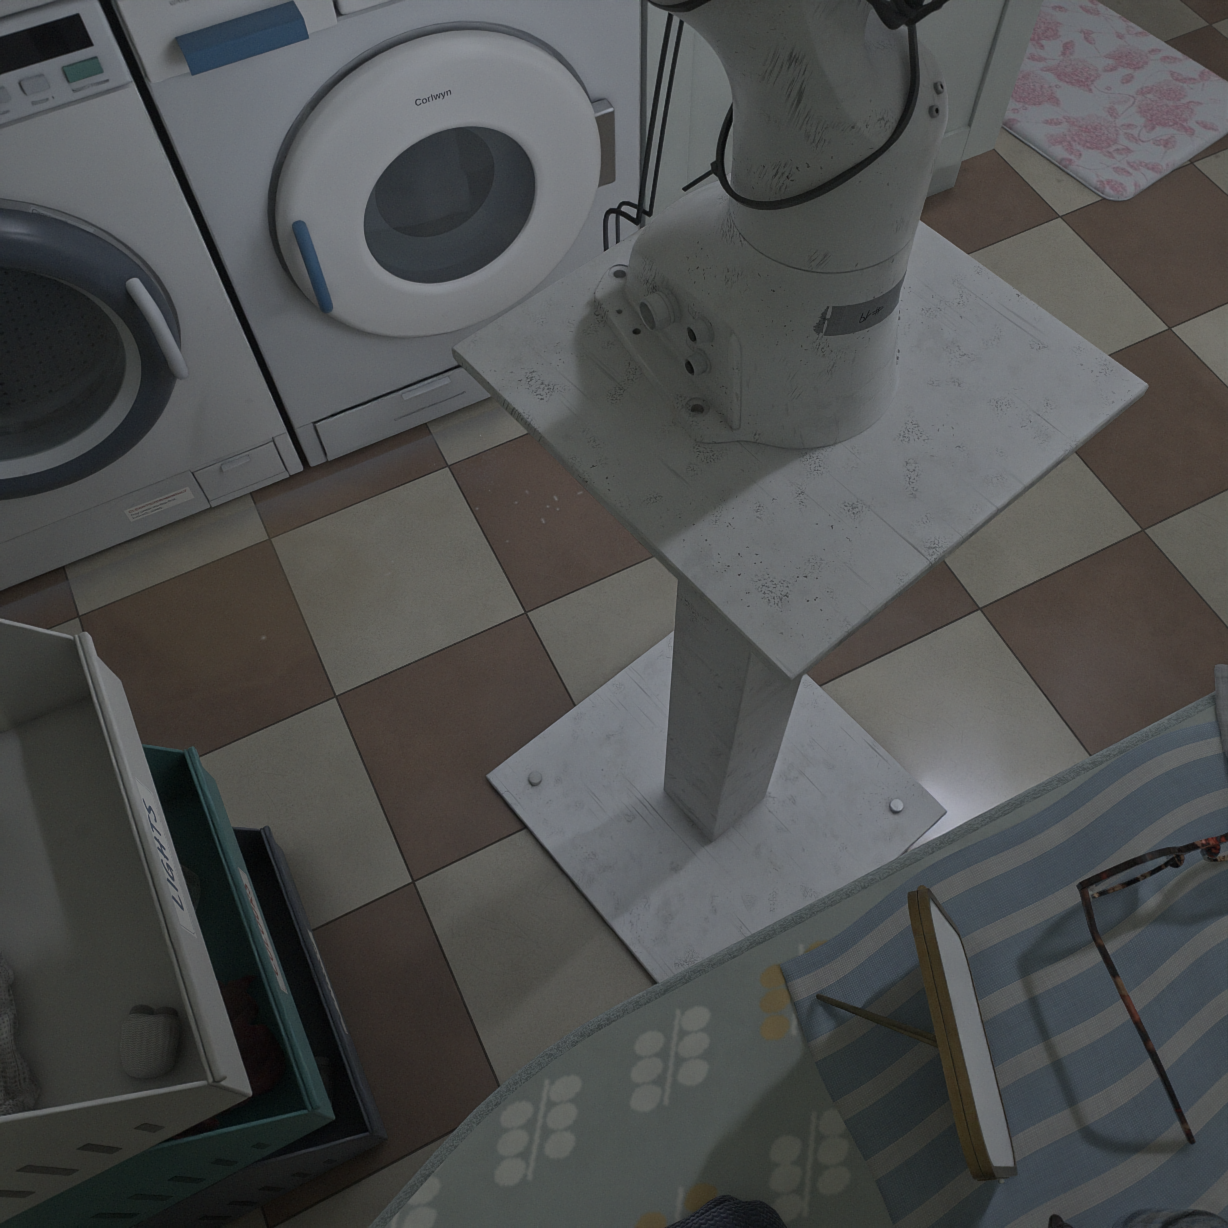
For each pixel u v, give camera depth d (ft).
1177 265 6.601
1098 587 5.595
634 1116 1.859
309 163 4.354
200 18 3.845
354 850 5.042
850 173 1.851
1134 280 6.552
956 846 2.062
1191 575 5.616
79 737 3.359
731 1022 1.926
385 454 6.076
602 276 2.655
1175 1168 1.805
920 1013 1.925
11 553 5.484
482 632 5.550
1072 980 1.945
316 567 5.748
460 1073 4.591
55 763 3.321
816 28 1.609
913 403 2.491
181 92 4.037
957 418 2.469
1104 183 6.859
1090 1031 1.906
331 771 5.222
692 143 5.414
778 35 1.622
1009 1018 1.918
